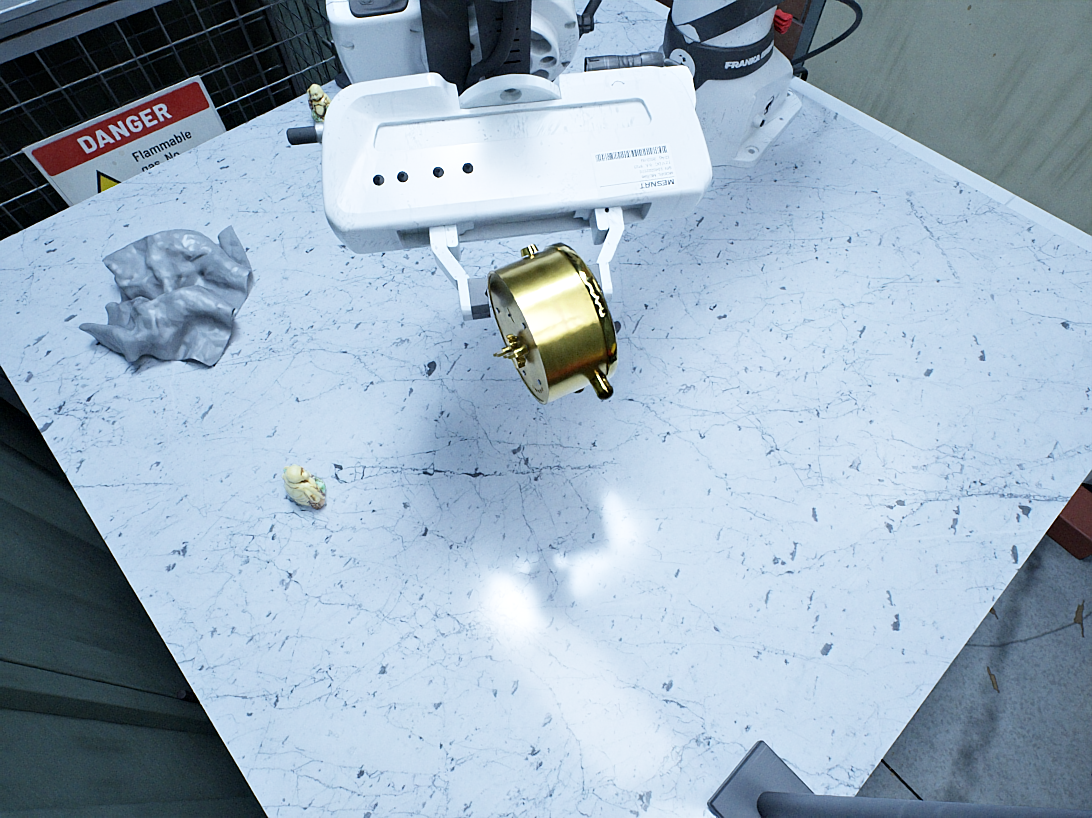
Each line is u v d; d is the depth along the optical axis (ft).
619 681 1.626
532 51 1.126
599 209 1.088
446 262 1.063
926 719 4.181
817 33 4.678
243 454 1.948
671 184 1.074
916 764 4.052
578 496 1.880
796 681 1.626
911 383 2.078
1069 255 2.360
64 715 2.453
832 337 2.171
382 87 1.035
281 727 1.573
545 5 1.055
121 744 2.667
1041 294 2.266
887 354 2.136
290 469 1.743
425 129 1.071
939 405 2.036
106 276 2.307
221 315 2.071
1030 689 4.272
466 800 1.496
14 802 1.940
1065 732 4.143
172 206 2.487
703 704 1.599
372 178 1.046
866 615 1.709
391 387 2.070
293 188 2.538
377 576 1.761
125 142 2.879
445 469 1.923
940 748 4.097
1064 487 1.895
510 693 1.612
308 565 1.776
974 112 4.185
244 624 1.696
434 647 1.667
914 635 1.683
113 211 2.473
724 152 2.556
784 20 2.371
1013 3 3.702
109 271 2.319
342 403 2.039
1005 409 2.029
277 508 1.861
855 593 1.738
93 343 2.157
